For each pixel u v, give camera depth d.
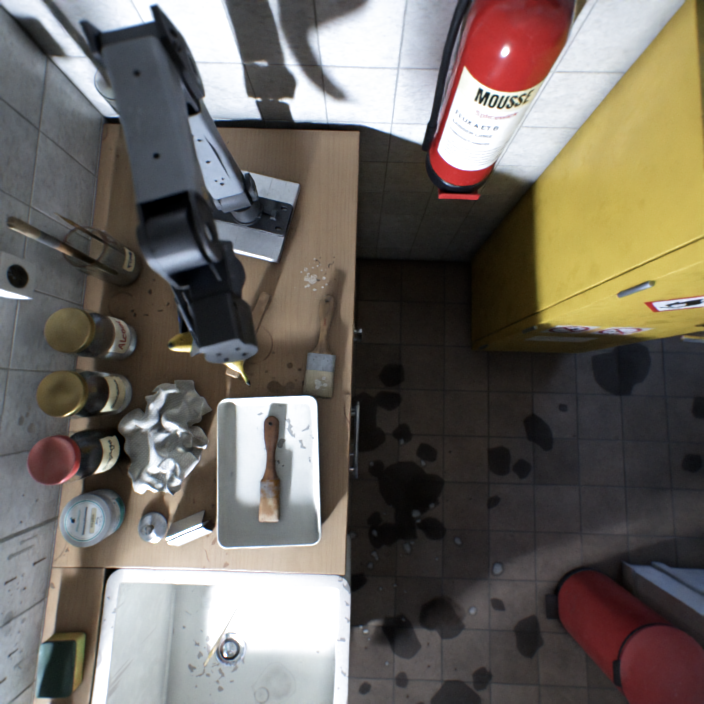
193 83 0.454
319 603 1.004
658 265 0.634
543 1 0.487
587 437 1.689
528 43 0.505
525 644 1.593
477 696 1.572
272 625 0.998
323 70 0.745
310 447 0.802
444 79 0.621
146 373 0.823
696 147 0.569
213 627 0.998
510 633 1.598
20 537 0.705
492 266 1.441
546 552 1.634
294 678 0.984
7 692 0.695
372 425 1.696
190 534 0.757
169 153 0.373
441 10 0.624
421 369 1.724
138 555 0.781
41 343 0.735
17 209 0.678
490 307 1.451
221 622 0.999
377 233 1.496
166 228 0.357
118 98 0.381
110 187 0.871
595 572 1.584
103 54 0.382
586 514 1.652
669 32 0.630
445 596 1.615
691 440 1.687
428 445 1.686
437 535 1.643
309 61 0.726
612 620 1.313
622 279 0.720
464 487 1.665
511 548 1.636
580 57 0.702
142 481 0.772
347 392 0.818
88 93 0.826
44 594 0.765
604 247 0.773
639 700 1.184
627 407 1.704
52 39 0.704
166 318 0.837
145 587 0.877
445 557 1.633
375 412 1.703
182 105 0.403
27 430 0.711
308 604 1.004
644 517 1.650
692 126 0.578
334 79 0.765
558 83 0.760
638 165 0.686
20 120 0.682
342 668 0.760
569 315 0.933
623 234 0.718
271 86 0.788
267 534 0.782
